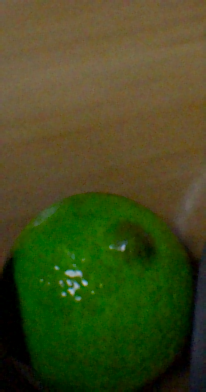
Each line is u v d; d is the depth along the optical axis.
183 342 0.101
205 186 0.137
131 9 0.132
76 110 0.131
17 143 0.129
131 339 0.091
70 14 0.130
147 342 0.092
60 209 0.103
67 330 0.090
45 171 0.131
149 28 0.133
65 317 0.090
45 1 0.129
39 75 0.130
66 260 0.093
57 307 0.091
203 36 0.135
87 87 0.131
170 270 0.099
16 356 0.099
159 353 0.095
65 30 0.130
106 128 0.132
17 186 0.130
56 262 0.093
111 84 0.132
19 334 0.095
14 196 0.130
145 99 0.134
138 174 0.134
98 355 0.090
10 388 0.131
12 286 0.097
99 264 0.093
